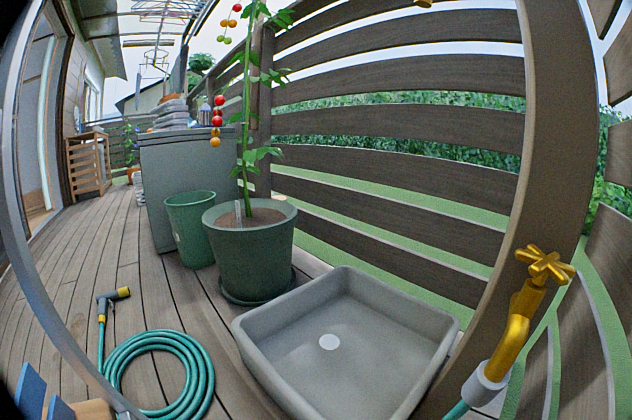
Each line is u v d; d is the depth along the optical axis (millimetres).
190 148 828
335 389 358
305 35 686
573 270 98
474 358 201
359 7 504
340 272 627
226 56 1065
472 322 218
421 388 270
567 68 85
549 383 155
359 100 2902
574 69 80
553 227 131
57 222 931
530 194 144
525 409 166
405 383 364
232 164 1002
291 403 253
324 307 602
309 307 564
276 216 709
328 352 451
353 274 621
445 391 234
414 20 414
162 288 629
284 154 920
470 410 292
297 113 809
